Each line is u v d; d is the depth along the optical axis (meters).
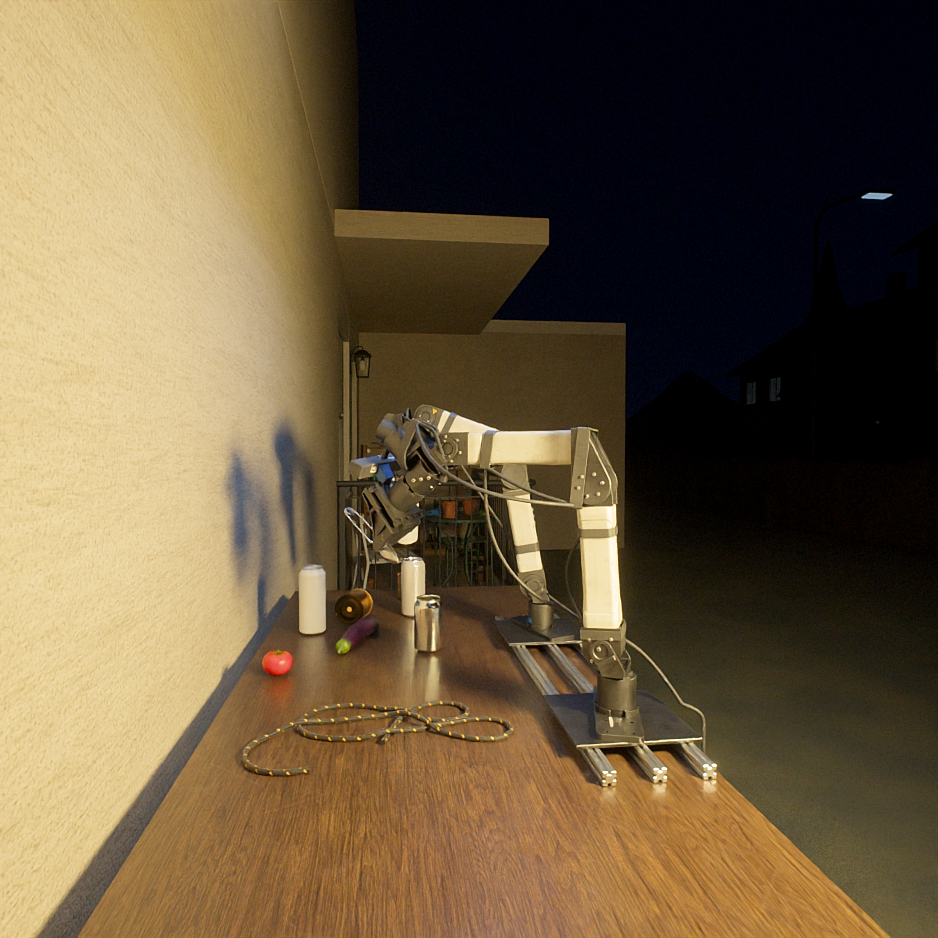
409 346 7.636
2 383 0.593
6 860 0.598
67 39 0.714
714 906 0.637
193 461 1.170
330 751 0.966
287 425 2.248
